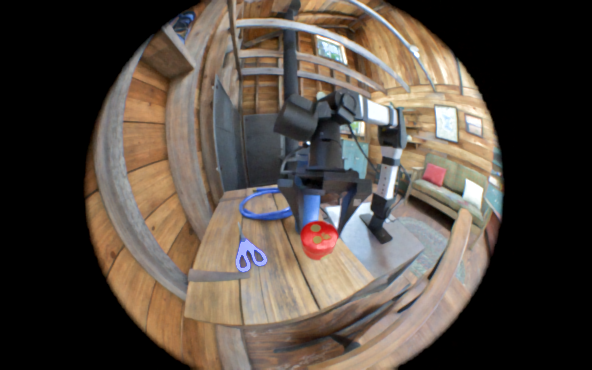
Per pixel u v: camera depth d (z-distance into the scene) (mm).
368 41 957
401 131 221
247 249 275
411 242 294
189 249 383
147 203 188
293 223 397
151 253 96
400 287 372
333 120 183
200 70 376
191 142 345
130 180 113
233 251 273
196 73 229
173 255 257
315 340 212
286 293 176
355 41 1263
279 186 143
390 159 285
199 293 133
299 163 274
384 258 276
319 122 185
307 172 146
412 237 314
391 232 378
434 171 936
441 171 824
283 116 143
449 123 526
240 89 1396
